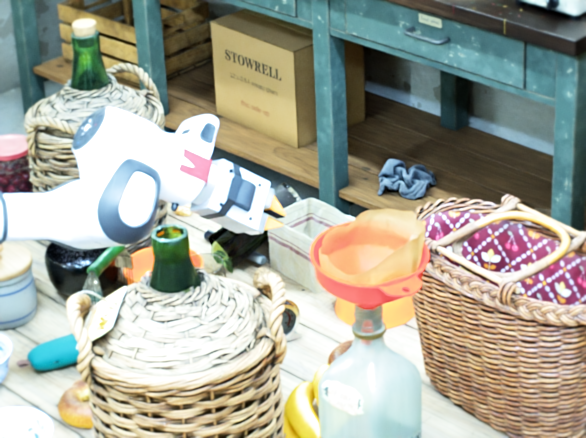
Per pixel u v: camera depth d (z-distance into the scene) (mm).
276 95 4377
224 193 2130
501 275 1943
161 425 1749
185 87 4818
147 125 2055
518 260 2089
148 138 2043
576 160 3503
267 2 4051
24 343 2295
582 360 1904
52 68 5010
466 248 2135
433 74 4558
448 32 3629
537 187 4120
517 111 4372
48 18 5401
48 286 2444
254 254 2479
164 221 2564
